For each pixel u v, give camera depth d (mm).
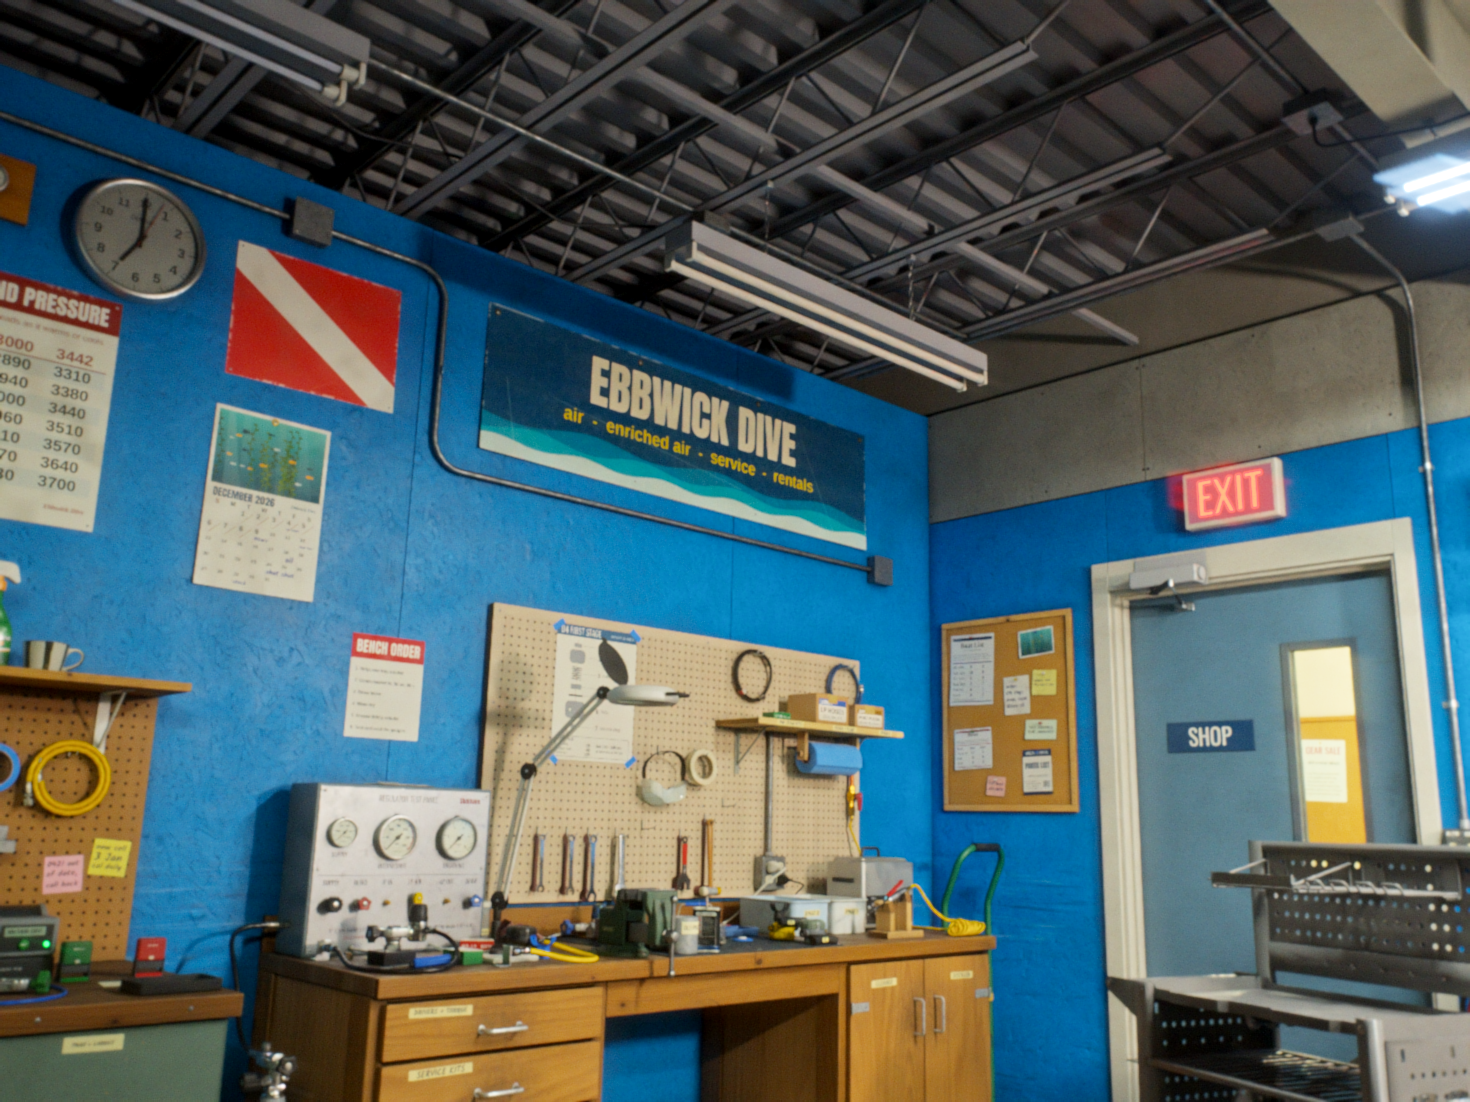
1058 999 4245
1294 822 3840
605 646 3341
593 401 3908
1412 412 3722
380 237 3470
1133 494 4364
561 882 3540
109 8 3180
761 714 4183
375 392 3386
